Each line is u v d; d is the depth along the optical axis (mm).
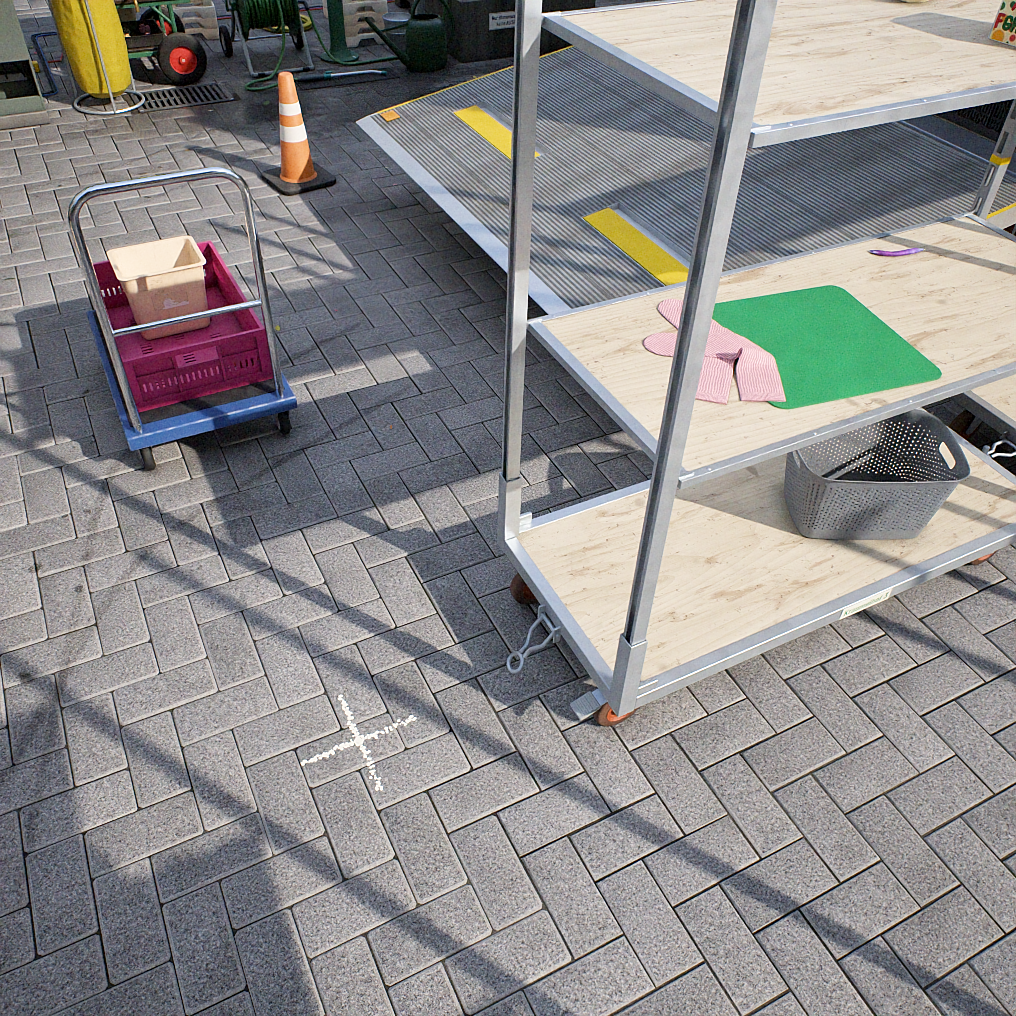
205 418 2557
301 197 4007
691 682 1932
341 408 2885
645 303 1890
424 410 2893
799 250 2773
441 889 1763
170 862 1786
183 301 2775
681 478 1478
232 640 2194
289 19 5158
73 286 3387
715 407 1629
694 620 2017
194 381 2595
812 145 3192
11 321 3199
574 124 3531
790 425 1596
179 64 4929
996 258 2087
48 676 2099
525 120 1517
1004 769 1996
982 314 1899
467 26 5305
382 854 1810
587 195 3153
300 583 2334
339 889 1756
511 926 1718
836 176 3034
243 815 1865
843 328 1834
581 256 2901
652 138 3374
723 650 1956
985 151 3057
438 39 5207
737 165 1102
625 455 2764
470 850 1822
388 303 3377
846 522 2260
